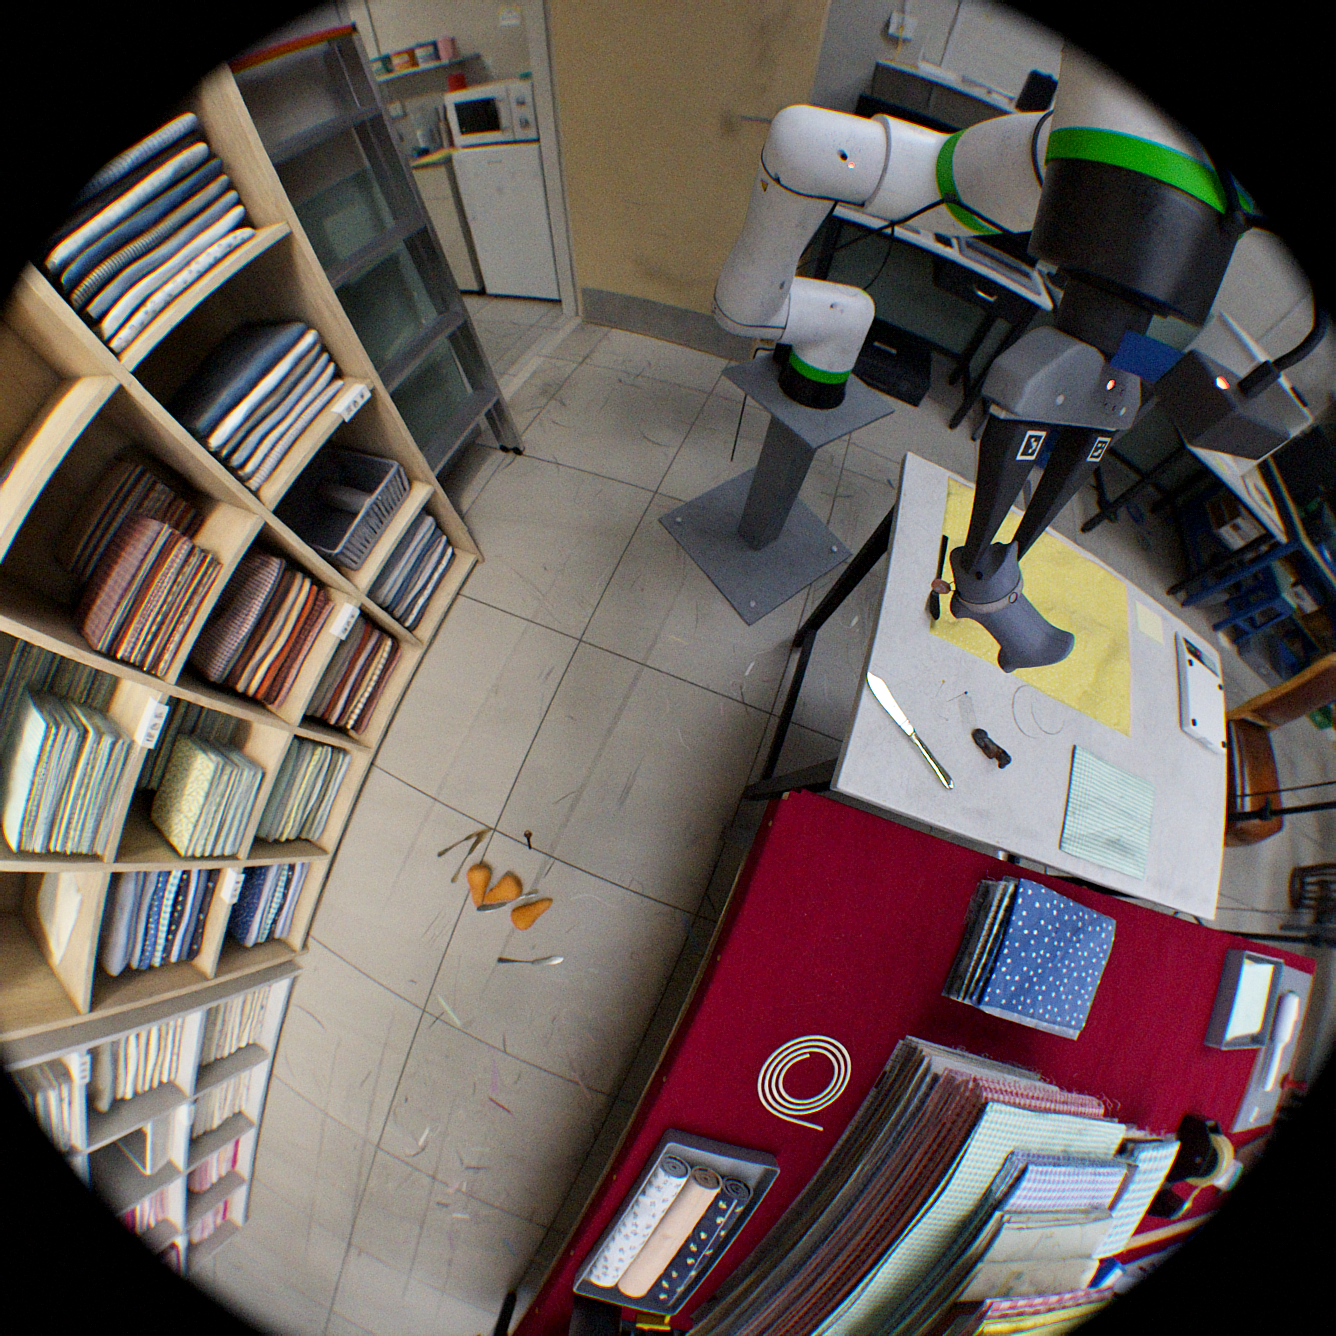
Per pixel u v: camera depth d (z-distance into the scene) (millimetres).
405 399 1136
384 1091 927
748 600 1381
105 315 225
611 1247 293
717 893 1154
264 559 701
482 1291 691
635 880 1158
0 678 277
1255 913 1060
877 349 1638
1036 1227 162
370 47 686
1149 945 421
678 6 461
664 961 1098
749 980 428
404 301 922
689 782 1236
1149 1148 244
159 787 627
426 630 1273
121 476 404
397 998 1024
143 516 434
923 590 569
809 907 451
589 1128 941
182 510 537
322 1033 963
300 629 829
